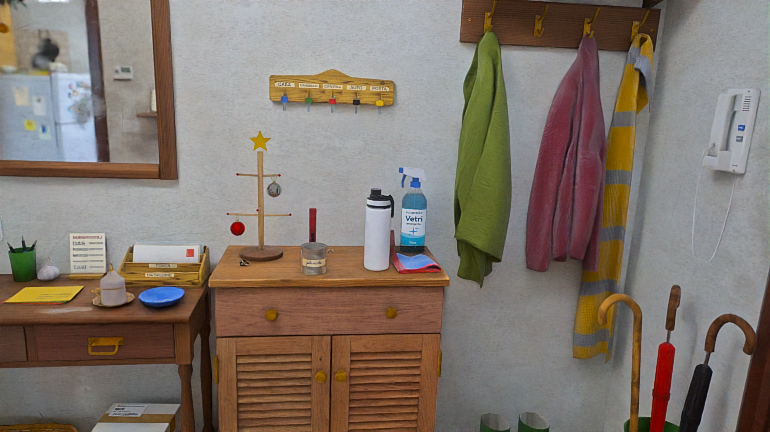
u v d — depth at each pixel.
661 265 1.830
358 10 1.699
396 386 1.643
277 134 1.755
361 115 1.775
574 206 1.809
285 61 1.706
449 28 1.747
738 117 1.478
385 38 1.729
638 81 1.780
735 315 1.402
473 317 1.996
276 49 1.695
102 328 1.482
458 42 1.760
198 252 1.736
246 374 1.573
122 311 1.489
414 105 1.789
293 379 1.598
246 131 1.740
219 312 1.513
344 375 1.573
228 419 1.592
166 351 1.520
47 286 1.646
